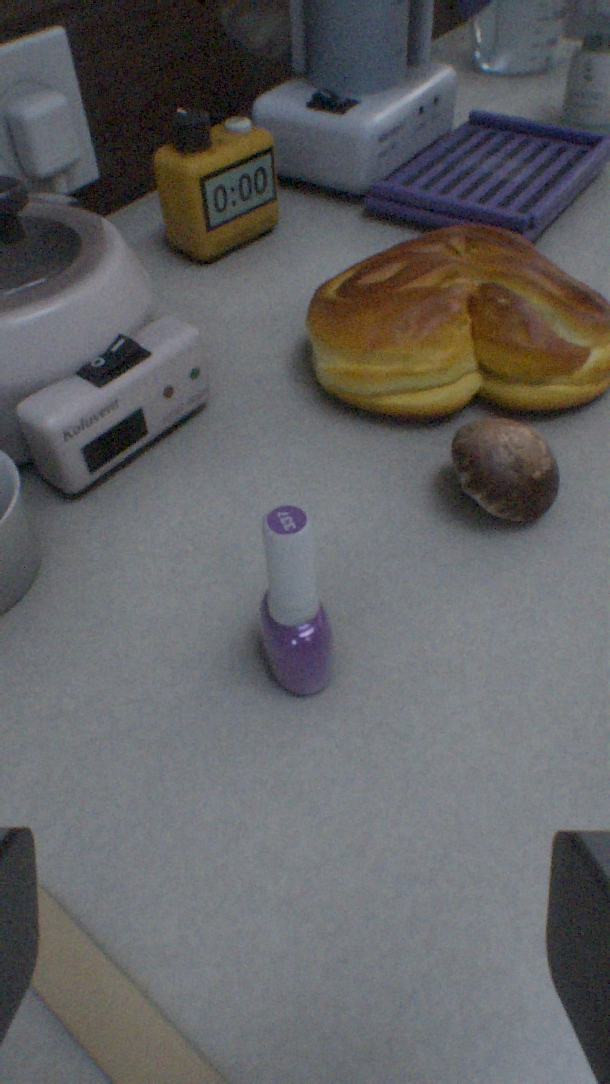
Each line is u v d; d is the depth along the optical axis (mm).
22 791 243
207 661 273
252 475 338
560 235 474
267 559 226
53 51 427
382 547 306
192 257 476
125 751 251
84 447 315
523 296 353
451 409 345
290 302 435
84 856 228
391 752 246
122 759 249
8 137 426
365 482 332
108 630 284
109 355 320
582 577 291
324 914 214
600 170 535
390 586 293
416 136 519
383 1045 193
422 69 526
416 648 273
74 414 304
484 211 450
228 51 541
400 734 251
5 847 92
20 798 242
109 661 275
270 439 355
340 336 342
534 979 201
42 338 305
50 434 300
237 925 213
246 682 267
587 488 324
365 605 287
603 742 245
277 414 367
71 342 311
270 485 334
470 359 344
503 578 293
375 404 347
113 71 473
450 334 335
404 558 302
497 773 240
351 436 353
